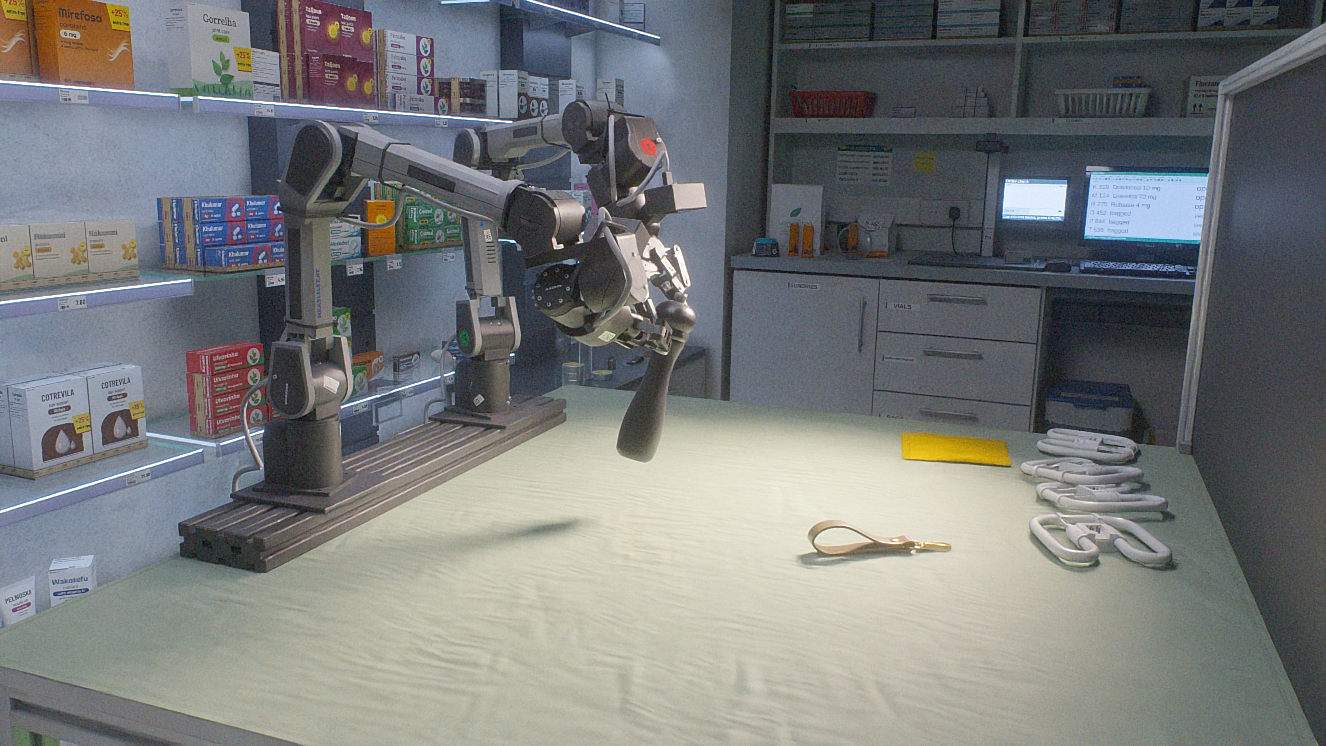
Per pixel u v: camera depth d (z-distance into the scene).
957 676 0.924
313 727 0.823
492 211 1.094
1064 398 3.346
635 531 1.269
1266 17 3.202
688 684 0.901
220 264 1.915
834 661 0.948
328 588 1.086
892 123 3.665
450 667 0.923
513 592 1.085
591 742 0.809
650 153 1.289
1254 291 1.263
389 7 2.609
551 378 3.079
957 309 3.332
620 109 1.362
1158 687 0.912
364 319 2.509
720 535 1.261
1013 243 3.814
